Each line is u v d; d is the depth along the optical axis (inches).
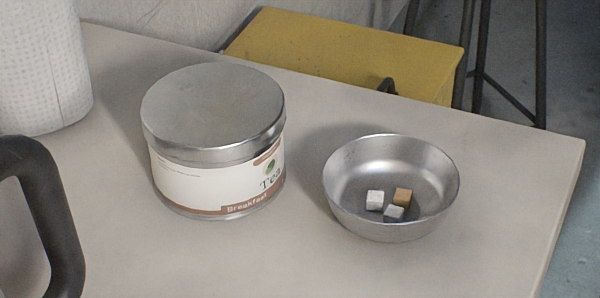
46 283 28.57
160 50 38.21
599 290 75.00
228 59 37.61
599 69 98.28
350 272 28.65
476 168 32.22
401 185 31.26
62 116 33.97
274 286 28.28
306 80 36.39
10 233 30.26
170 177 29.94
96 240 29.94
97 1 46.48
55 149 33.48
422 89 54.86
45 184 21.93
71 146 33.59
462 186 31.53
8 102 32.79
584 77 97.24
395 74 56.07
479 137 33.50
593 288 75.18
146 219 30.63
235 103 30.16
